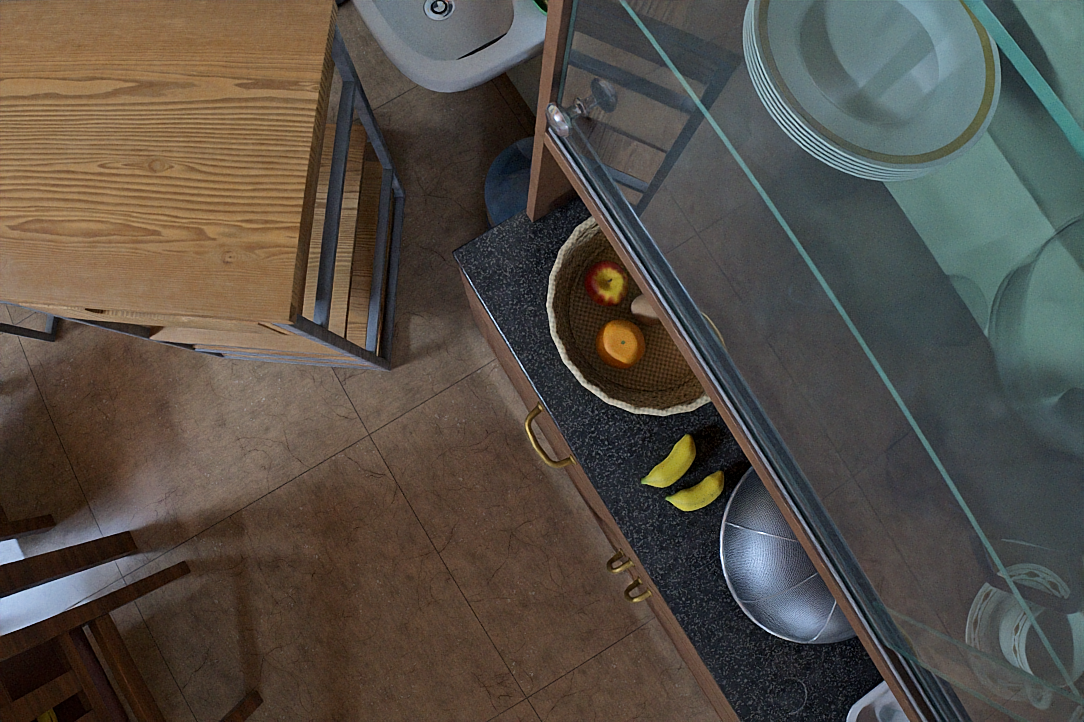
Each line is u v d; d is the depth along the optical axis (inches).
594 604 69.30
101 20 41.75
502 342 46.63
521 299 42.59
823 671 37.34
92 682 47.85
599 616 69.00
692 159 29.68
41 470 71.93
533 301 42.56
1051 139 20.20
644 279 28.46
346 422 73.65
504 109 82.02
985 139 22.83
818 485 26.50
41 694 41.93
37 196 38.96
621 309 42.30
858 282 28.44
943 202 26.50
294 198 38.95
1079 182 19.96
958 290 28.23
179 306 37.48
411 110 81.97
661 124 30.04
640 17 24.54
